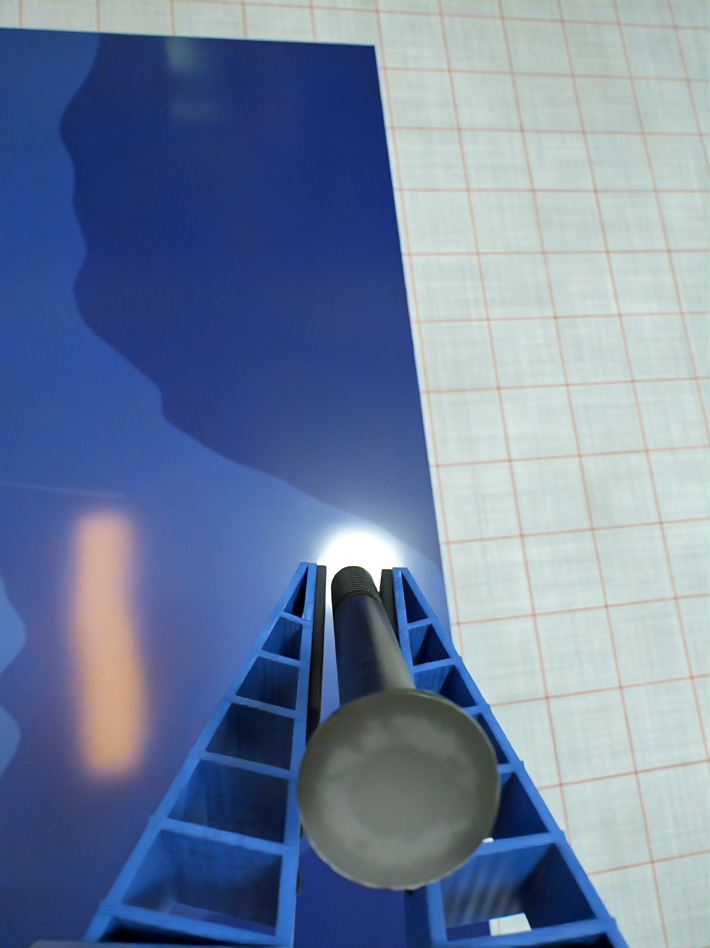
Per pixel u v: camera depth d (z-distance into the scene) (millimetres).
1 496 347
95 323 374
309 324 395
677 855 364
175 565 353
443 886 75
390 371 397
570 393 415
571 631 382
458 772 57
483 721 90
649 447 416
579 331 425
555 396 413
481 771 57
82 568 346
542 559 388
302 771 57
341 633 93
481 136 445
